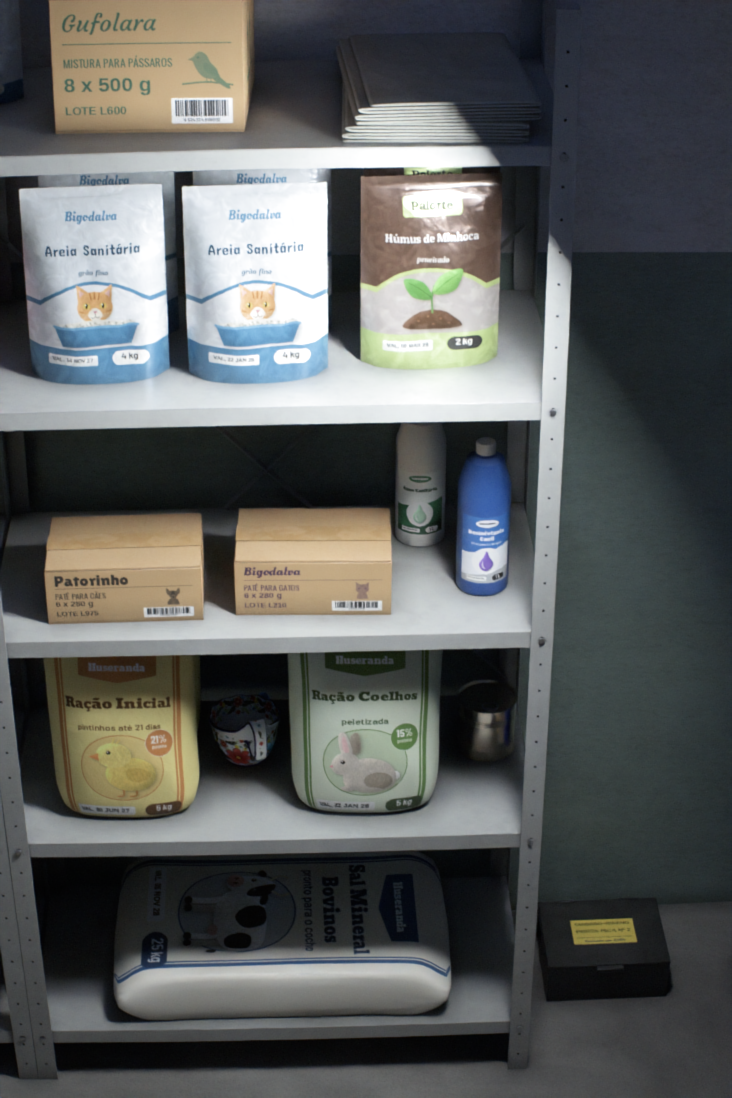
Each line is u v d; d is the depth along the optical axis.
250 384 3.193
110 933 3.973
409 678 3.465
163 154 2.921
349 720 3.484
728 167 3.448
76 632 3.341
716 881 4.217
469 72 3.040
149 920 3.853
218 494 3.713
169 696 3.457
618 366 3.625
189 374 3.222
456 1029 3.779
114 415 3.124
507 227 3.486
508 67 3.062
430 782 3.575
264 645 3.340
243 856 4.017
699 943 4.135
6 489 3.610
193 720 3.512
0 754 3.419
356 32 3.303
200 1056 3.858
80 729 3.474
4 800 3.467
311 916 3.868
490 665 3.868
